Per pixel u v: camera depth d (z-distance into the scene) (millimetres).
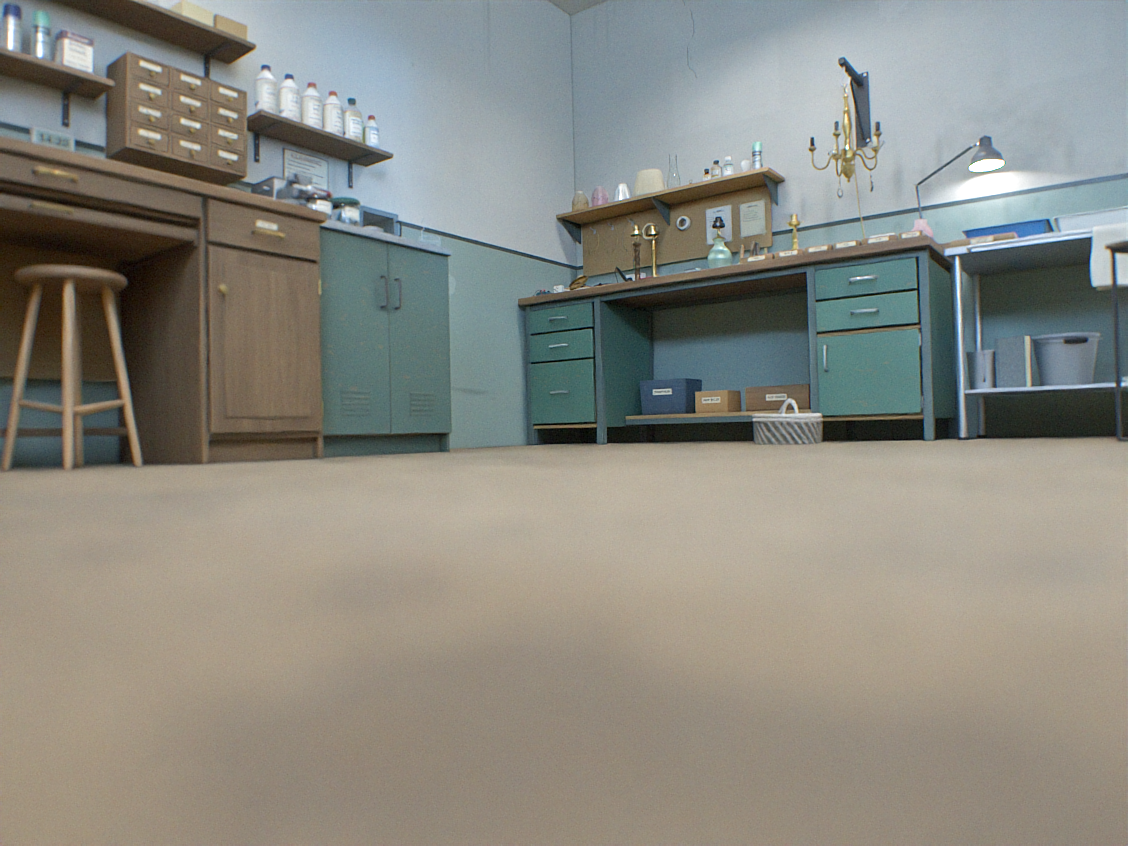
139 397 2714
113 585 412
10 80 2550
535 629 306
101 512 844
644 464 1740
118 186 2232
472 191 4390
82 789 168
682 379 4343
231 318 2511
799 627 297
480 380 4406
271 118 3156
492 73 4549
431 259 3361
